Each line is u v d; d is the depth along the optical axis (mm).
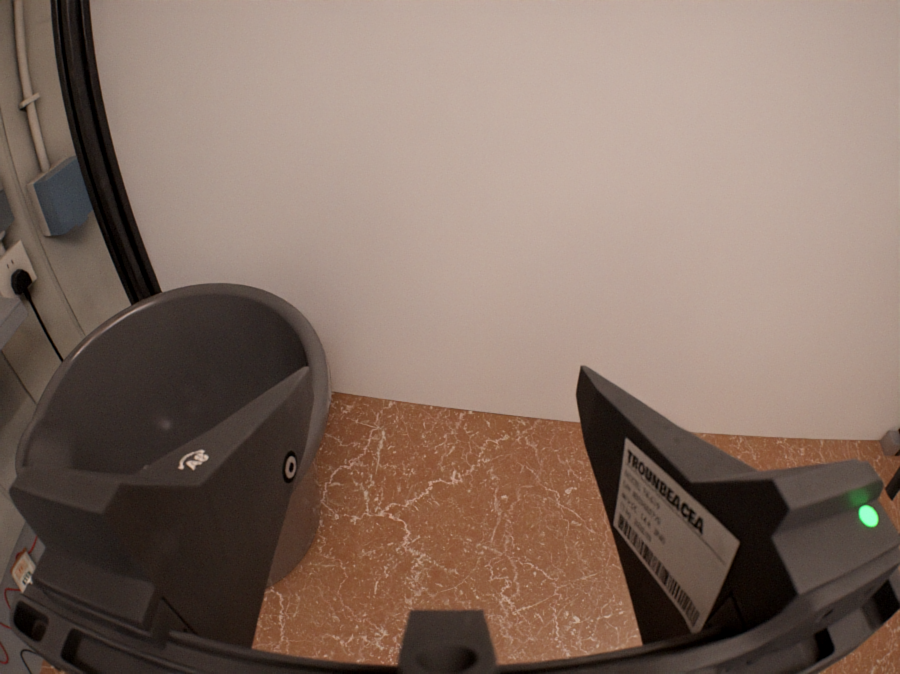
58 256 651
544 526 540
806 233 388
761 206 384
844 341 467
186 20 330
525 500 567
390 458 612
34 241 578
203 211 499
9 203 493
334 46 353
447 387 645
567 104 365
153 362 500
